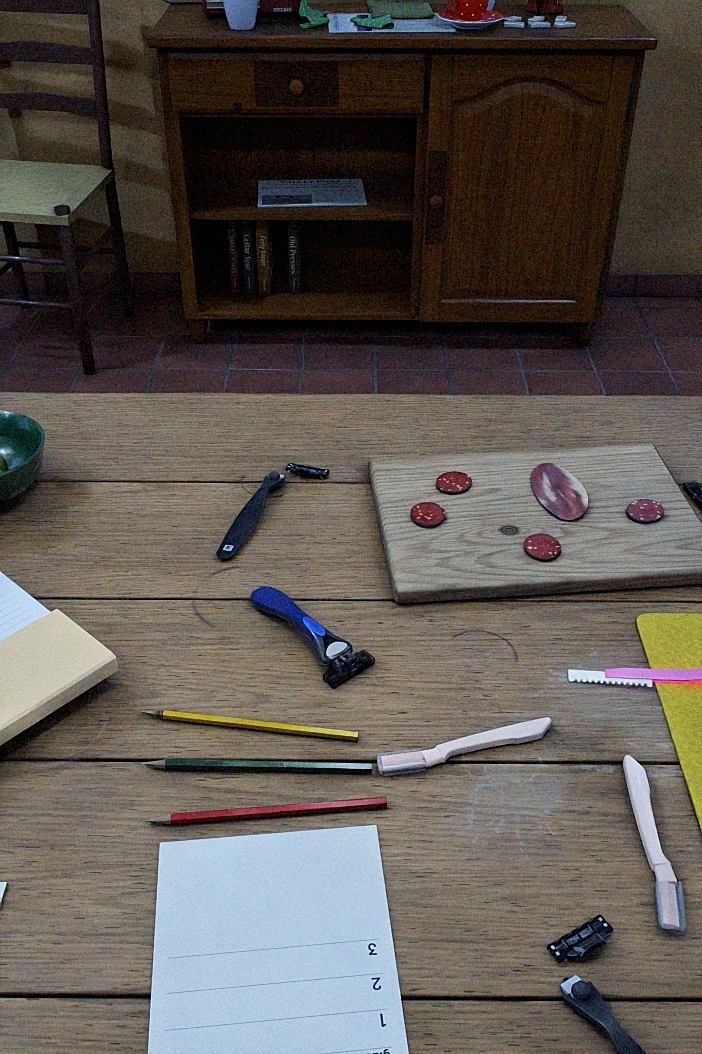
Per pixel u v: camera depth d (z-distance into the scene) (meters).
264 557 0.948
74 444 1.099
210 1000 0.612
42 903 0.665
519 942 0.644
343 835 0.705
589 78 2.438
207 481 1.047
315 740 0.774
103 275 3.144
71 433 1.116
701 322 3.039
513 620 0.880
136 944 0.642
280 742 0.772
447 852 0.696
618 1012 0.608
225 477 1.050
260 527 0.984
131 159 2.935
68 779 0.744
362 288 2.966
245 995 0.615
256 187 2.852
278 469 1.062
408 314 2.833
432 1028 0.600
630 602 0.899
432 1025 0.602
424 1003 0.612
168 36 2.372
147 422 1.135
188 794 0.734
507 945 0.642
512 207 2.628
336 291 2.949
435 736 0.777
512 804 0.728
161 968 0.628
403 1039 0.594
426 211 2.634
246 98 2.469
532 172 2.574
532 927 0.652
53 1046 0.592
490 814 0.721
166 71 2.453
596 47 2.377
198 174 2.932
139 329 2.994
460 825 0.714
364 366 2.819
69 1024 0.602
